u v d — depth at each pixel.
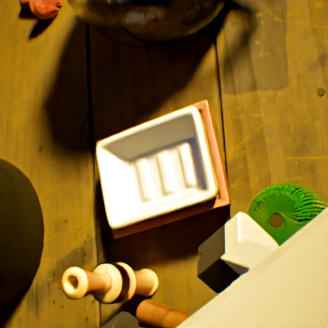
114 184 0.659
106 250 0.704
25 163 0.779
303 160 0.597
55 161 0.755
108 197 0.652
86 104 0.739
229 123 0.642
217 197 0.604
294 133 0.604
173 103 0.678
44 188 0.760
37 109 0.778
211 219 0.642
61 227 0.740
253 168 0.623
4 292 0.720
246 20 0.642
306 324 0.099
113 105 0.719
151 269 0.672
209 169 0.594
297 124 0.603
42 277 0.748
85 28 0.753
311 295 0.103
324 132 0.588
